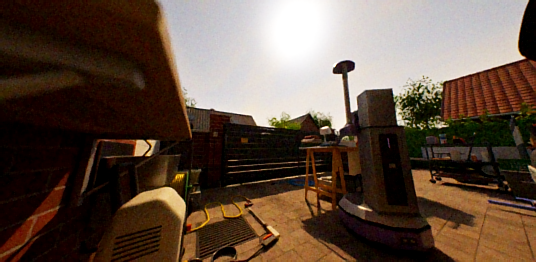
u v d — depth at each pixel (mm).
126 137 728
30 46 119
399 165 1002
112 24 112
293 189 2475
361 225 1031
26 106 300
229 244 1022
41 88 125
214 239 1087
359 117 1226
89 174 670
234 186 2746
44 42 122
